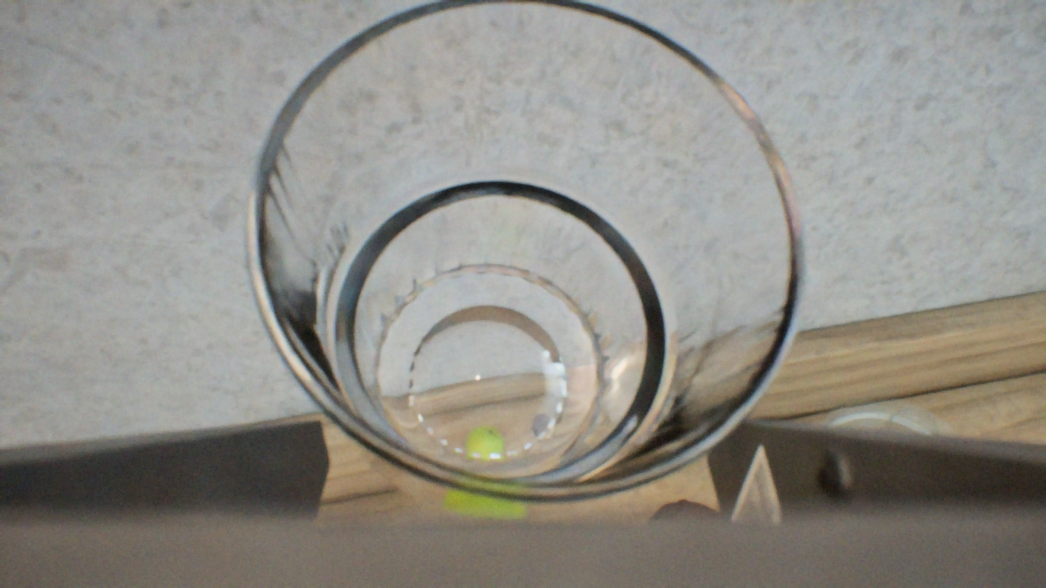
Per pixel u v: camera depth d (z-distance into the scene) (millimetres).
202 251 362
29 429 419
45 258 347
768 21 339
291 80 313
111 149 317
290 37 301
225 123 320
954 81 384
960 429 511
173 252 359
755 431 97
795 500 83
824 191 419
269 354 417
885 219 444
